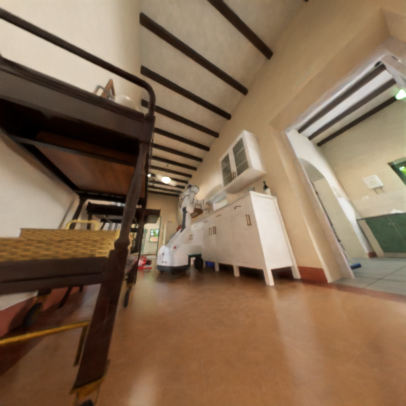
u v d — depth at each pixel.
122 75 0.377
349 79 1.316
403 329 0.437
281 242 1.258
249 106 2.280
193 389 0.275
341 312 0.559
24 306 0.564
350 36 1.096
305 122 3.555
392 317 0.508
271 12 1.648
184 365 0.333
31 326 0.542
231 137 2.707
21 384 0.300
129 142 0.505
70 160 0.486
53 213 0.665
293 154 1.711
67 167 0.525
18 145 0.407
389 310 0.561
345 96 2.876
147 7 1.582
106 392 0.276
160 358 0.357
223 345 0.396
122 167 0.538
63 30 0.558
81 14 0.645
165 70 2.143
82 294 0.939
